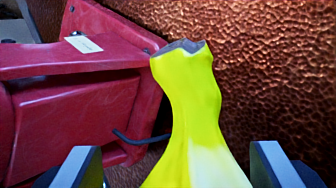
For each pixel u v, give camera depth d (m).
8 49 0.317
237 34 0.361
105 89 0.365
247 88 0.351
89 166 0.072
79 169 0.070
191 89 0.076
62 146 0.344
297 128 0.312
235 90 0.361
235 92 0.361
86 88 0.344
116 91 0.381
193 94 0.076
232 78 0.364
